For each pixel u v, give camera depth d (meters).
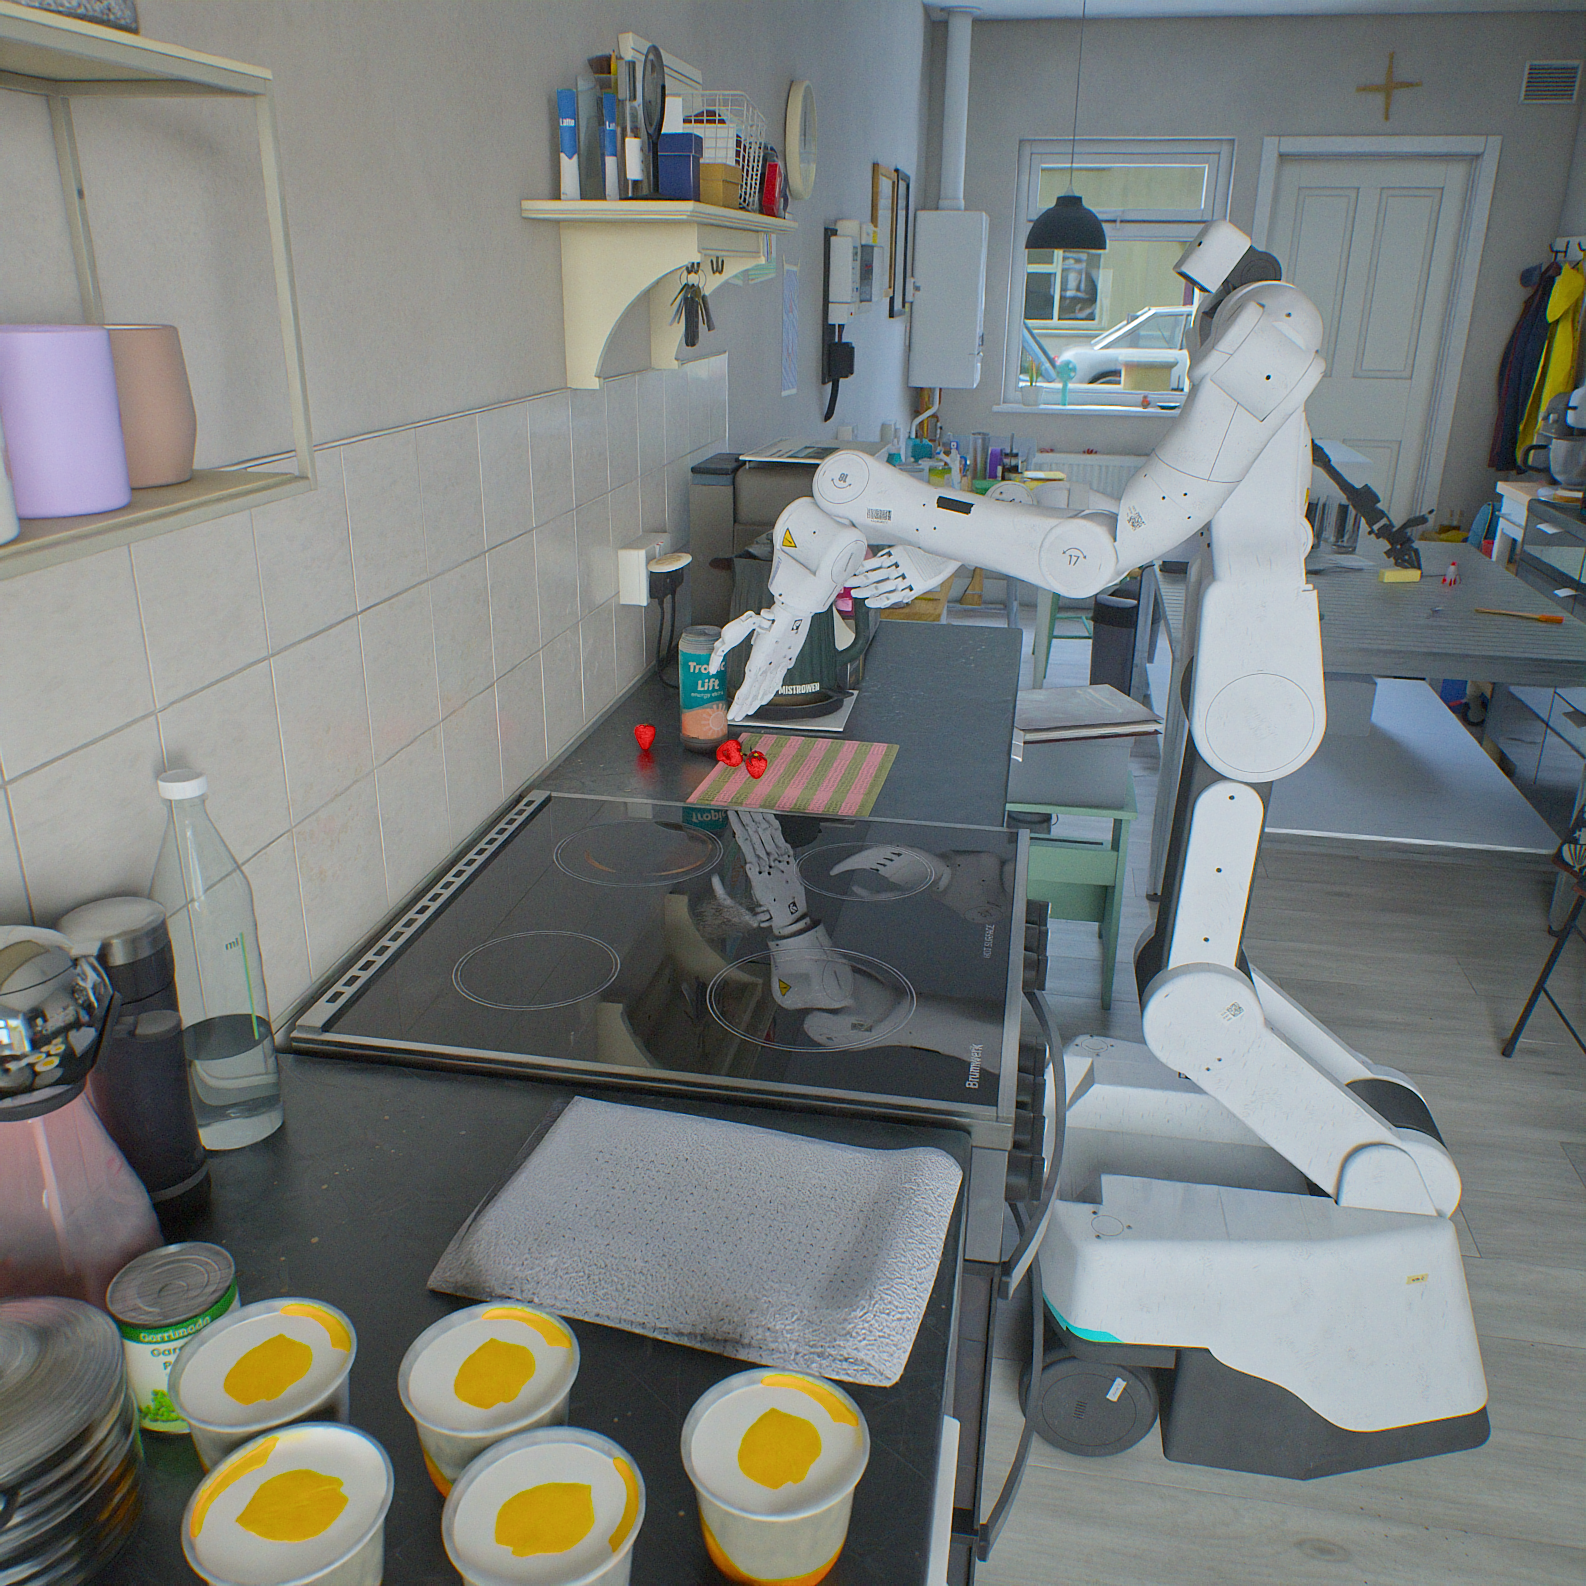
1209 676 1.630
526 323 1.651
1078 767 2.876
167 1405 0.771
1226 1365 1.779
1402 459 6.307
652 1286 0.872
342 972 1.301
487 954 1.300
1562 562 3.923
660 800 1.723
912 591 1.894
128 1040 0.891
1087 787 2.889
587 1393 0.814
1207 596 1.600
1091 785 2.887
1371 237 6.013
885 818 1.632
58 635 0.887
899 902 1.418
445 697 1.485
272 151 0.838
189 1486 0.749
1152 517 1.441
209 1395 0.717
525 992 1.232
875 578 1.896
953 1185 0.970
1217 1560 1.749
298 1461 0.678
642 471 2.148
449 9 1.387
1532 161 5.741
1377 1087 1.930
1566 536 3.908
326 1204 0.974
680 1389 0.818
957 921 1.378
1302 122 5.838
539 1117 1.077
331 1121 1.069
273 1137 1.048
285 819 1.179
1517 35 5.596
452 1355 0.746
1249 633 1.605
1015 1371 2.046
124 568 0.947
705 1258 0.895
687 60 2.250
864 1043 1.159
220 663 1.067
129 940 0.870
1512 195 5.796
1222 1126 2.076
